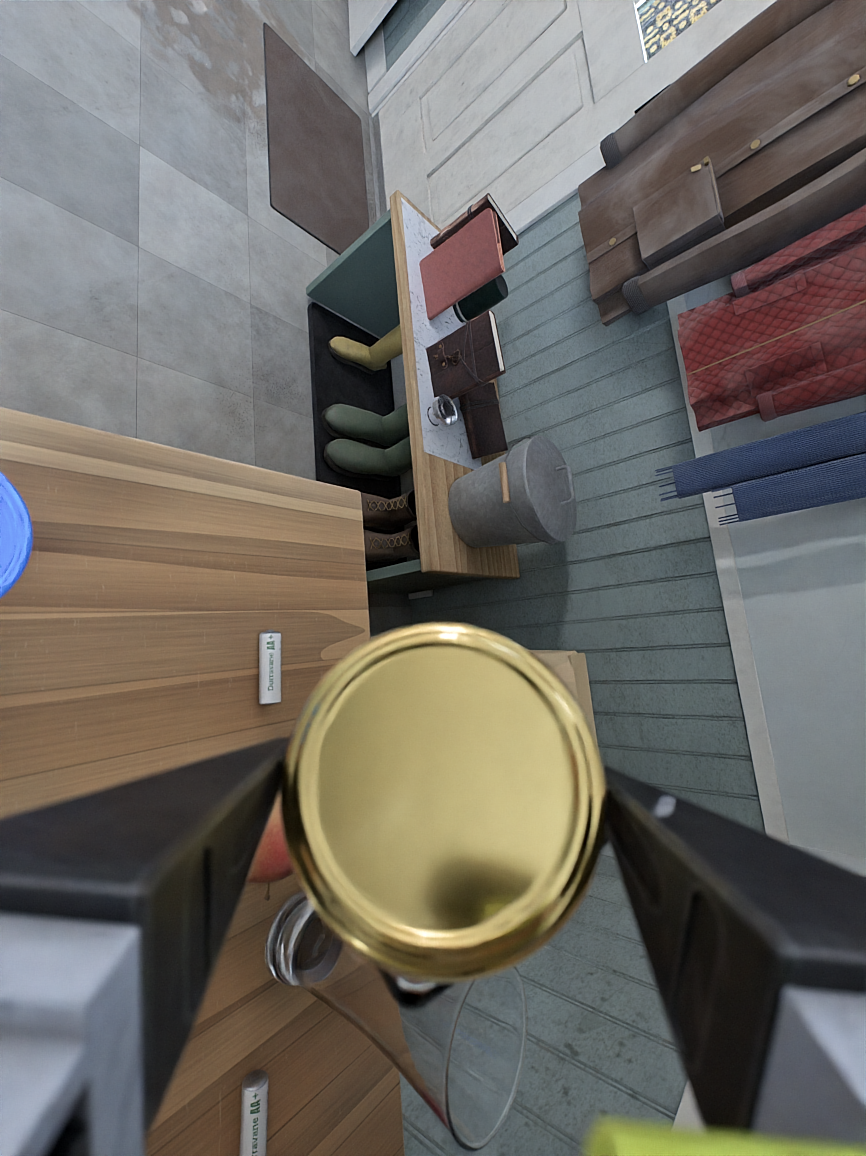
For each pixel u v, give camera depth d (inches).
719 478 39.13
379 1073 13.72
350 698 4.04
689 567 44.64
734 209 39.06
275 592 13.84
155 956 2.16
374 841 3.52
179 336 48.81
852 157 33.25
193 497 12.51
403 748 3.82
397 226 50.46
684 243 40.92
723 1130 2.25
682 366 45.86
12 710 9.15
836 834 36.72
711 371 40.14
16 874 2.06
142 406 44.88
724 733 41.97
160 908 2.17
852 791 36.27
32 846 2.24
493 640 4.22
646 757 46.09
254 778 3.38
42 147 42.23
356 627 15.90
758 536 41.22
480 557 50.75
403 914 3.30
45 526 10.03
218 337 52.16
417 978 3.17
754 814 40.19
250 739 12.55
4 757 8.96
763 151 38.03
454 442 50.69
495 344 44.59
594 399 51.85
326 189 69.11
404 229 50.44
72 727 9.80
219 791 3.05
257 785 3.40
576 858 3.37
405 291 49.00
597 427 51.42
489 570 51.64
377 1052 13.79
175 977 2.37
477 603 60.45
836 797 36.85
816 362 35.44
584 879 3.35
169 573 11.73
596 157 52.77
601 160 52.35
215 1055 10.72
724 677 42.24
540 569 54.94
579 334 53.50
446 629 4.29
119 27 49.65
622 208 45.56
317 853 3.47
